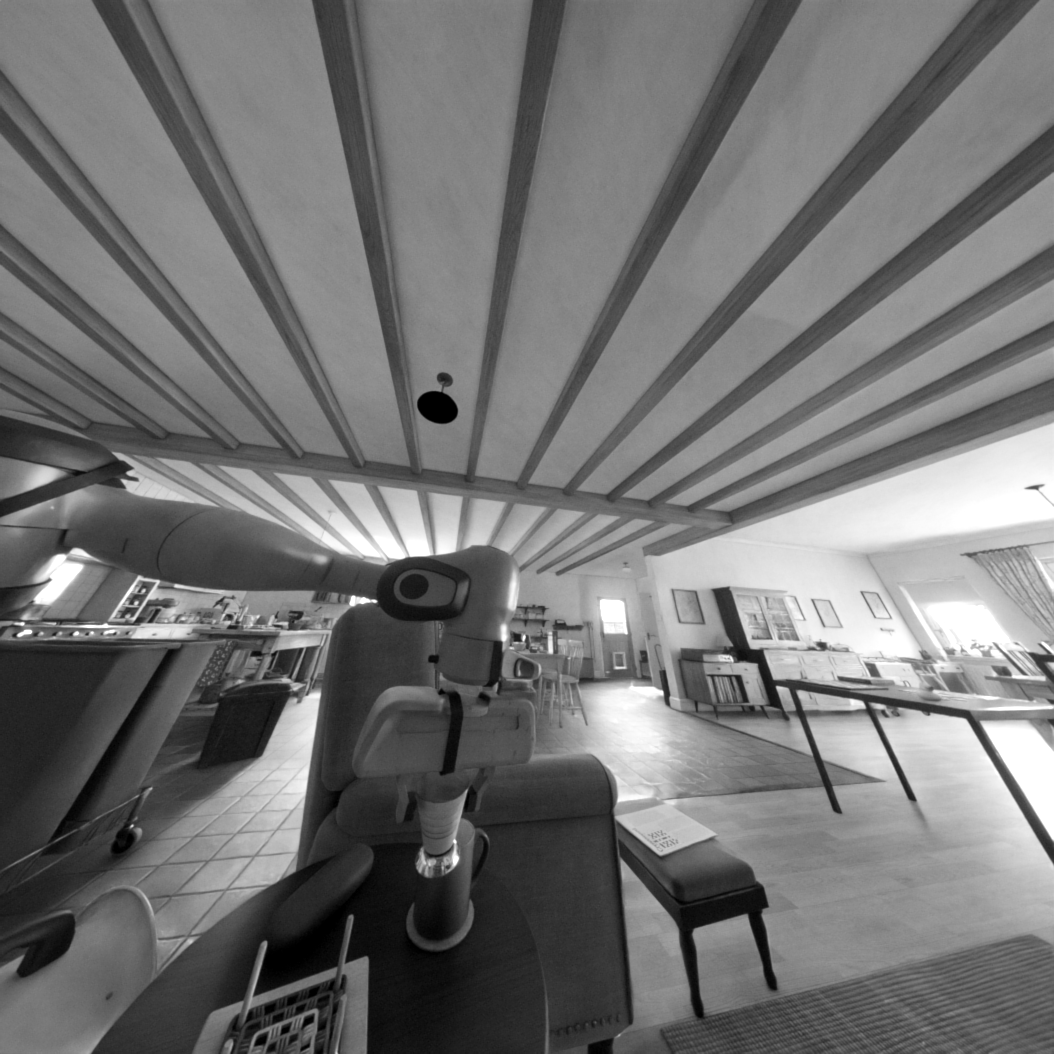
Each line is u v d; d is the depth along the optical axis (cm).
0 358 168.4
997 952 85.5
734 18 68.3
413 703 27.7
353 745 64.4
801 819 146.9
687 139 84.2
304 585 37.3
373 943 35.6
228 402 195.3
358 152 84.8
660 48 72.1
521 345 148.3
